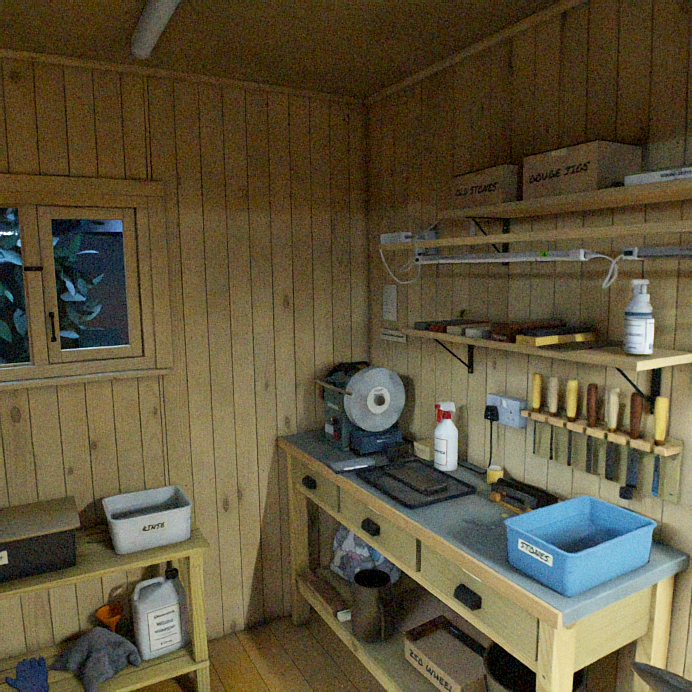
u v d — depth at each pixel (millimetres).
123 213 2105
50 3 1522
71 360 2075
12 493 2000
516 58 1747
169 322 2189
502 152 1832
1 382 1942
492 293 1926
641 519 1365
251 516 2463
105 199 2046
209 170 2210
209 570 2397
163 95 2096
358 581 2130
